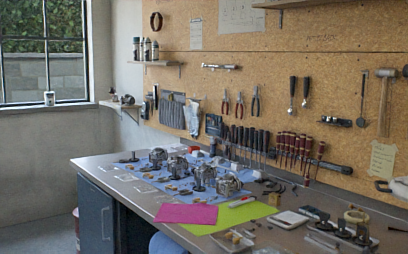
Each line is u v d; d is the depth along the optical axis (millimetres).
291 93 2084
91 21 3917
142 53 3256
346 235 1530
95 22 3941
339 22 1849
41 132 3786
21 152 3706
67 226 3722
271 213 1762
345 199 1923
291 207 1835
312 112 2020
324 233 1545
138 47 3327
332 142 1937
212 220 1672
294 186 2093
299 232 1578
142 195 1971
